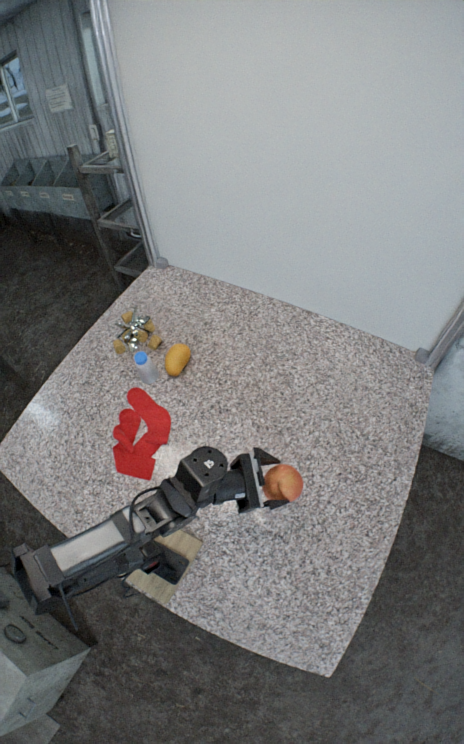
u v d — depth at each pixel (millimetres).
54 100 1459
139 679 870
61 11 859
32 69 1260
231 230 986
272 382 947
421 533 1246
